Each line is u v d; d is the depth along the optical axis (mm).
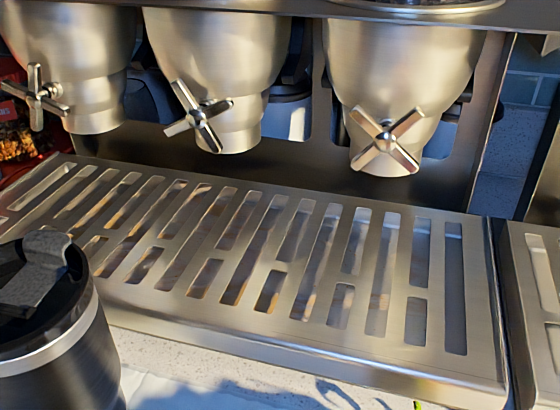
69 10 384
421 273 457
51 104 414
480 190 627
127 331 433
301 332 363
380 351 348
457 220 480
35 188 558
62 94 443
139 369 399
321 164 555
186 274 415
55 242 282
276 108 552
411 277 453
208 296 394
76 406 278
